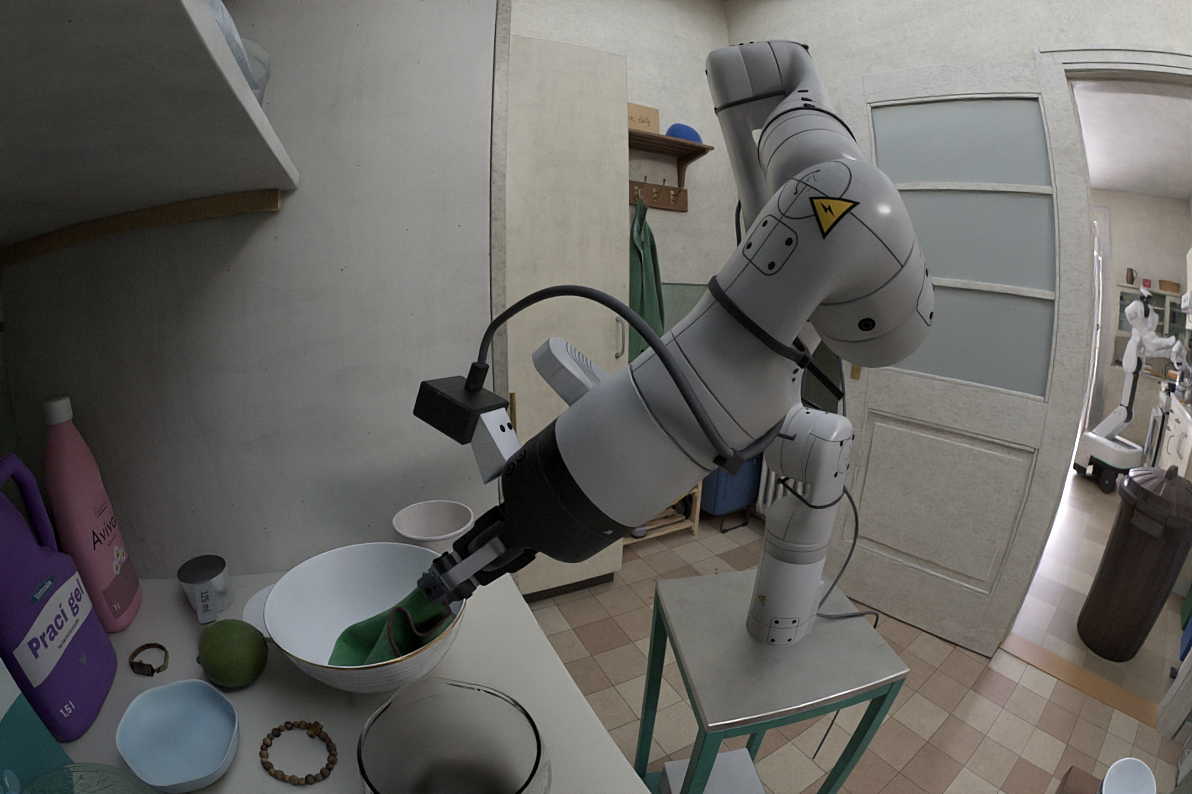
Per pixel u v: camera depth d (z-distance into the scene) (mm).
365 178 444
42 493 310
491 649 393
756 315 183
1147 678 509
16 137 89
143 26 85
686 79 2093
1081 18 484
